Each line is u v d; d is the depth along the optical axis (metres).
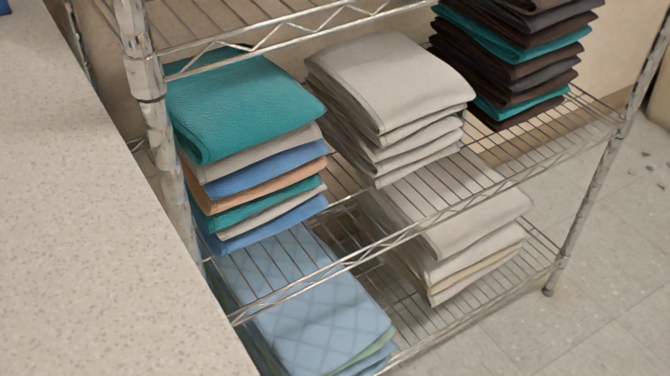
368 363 1.110
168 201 0.614
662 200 1.784
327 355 1.049
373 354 1.121
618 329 1.450
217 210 0.793
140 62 0.493
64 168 0.510
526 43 0.948
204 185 0.775
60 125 0.553
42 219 0.466
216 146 0.736
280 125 0.773
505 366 1.372
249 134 0.759
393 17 1.244
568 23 0.985
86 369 0.374
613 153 1.181
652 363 1.384
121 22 0.472
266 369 1.113
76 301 0.411
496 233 1.309
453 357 1.387
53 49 0.651
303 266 1.192
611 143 1.171
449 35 1.099
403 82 0.927
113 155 0.524
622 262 1.605
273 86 0.820
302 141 0.810
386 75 0.941
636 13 1.784
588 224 1.706
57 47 0.654
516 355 1.393
